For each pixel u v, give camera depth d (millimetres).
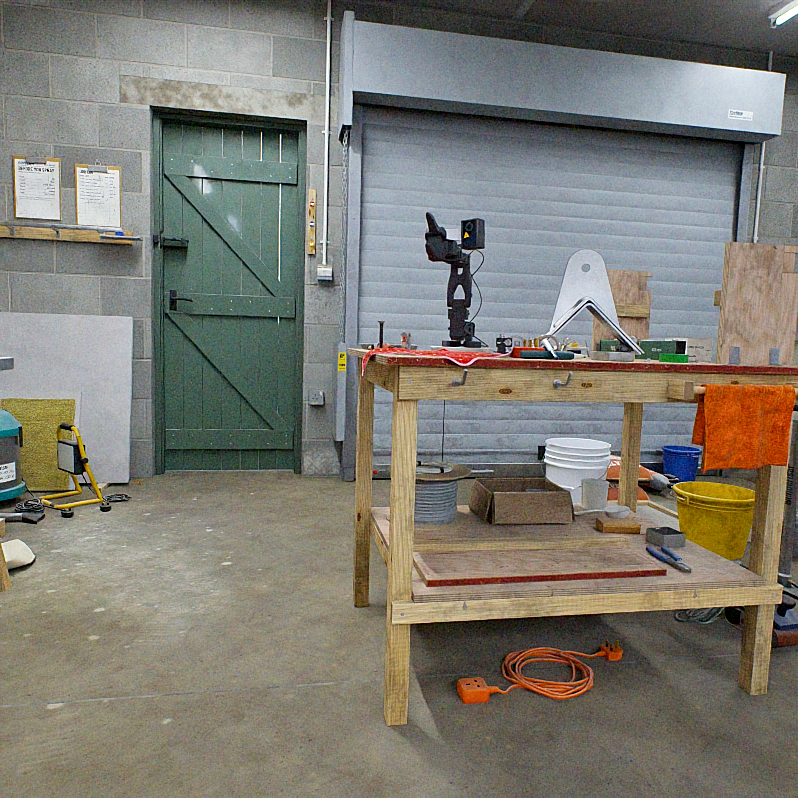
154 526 2728
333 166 3620
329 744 1307
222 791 1163
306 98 3553
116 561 2302
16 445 2958
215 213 3672
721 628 1906
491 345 3844
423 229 3712
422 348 3757
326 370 3732
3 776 1184
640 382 1379
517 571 1440
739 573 1523
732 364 1443
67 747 1272
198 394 3780
